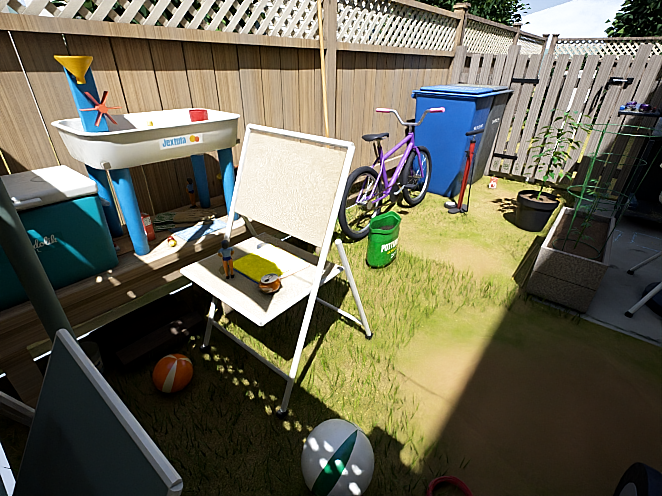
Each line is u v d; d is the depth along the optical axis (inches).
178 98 60.60
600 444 44.10
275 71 74.98
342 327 60.87
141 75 54.89
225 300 41.71
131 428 19.12
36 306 27.83
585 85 117.80
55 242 39.51
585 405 49.20
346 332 61.47
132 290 47.37
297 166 44.61
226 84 66.93
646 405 49.33
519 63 127.26
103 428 20.64
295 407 48.00
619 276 79.70
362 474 34.64
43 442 25.00
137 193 60.20
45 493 23.94
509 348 58.79
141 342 53.70
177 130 45.50
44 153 48.46
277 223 46.83
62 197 38.61
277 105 78.39
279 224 46.61
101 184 49.41
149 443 18.42
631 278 79.04
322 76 82.89
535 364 55.76
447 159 118.57
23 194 36.26
